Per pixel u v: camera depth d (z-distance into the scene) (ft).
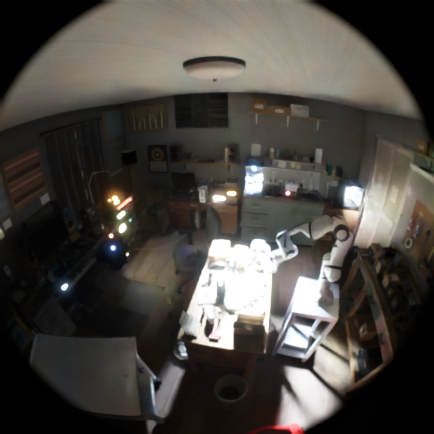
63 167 7.805
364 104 5.813
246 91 9.137
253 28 1.362
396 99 2.707
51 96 2.986
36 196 6.369
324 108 8.998
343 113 8.771
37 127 5.916
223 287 5.211
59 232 7.172
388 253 5.657
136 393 2.757
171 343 6.624
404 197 5.547
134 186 14.049
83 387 2.584
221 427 3.660
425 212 4.035
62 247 6.321
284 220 10.654
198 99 10.334
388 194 6.876
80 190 9.124
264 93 9.519
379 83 2.132
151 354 6.137
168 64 2.904
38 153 6.158
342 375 4.498
